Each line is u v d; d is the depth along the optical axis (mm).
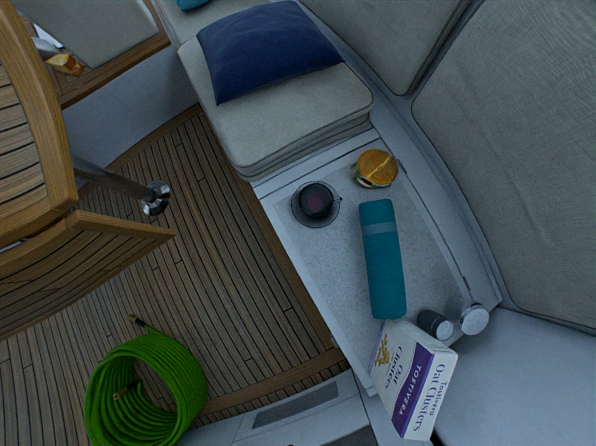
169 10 710
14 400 899
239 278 982
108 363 736
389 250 498
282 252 996
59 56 651
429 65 409
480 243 586
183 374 782
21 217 278
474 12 253
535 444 262
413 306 568
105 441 667
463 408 349
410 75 449
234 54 435
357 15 449
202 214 1030
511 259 407
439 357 299
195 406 760
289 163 627
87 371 911
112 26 621
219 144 1083
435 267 582
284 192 624
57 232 303
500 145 325
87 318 957
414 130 637
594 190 226
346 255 594
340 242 599
